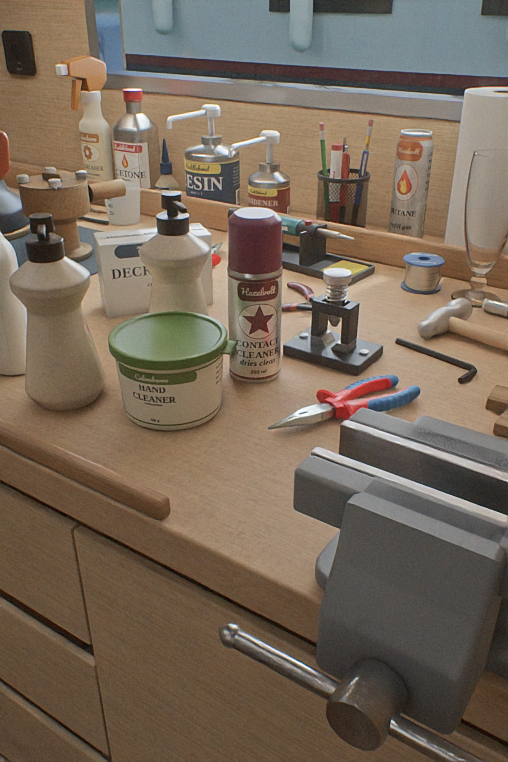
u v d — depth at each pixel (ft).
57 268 1.929
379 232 3.219
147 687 2.116
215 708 1.939
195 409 1.986
